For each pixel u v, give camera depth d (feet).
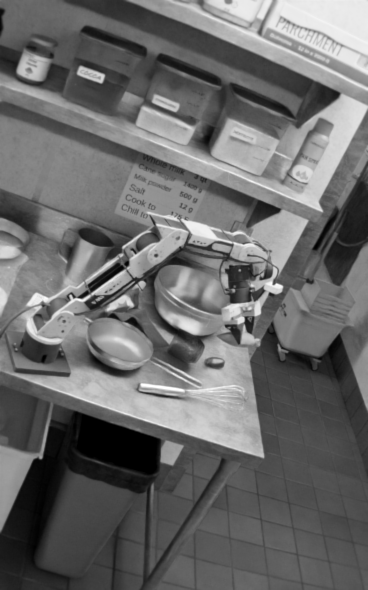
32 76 5.820
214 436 5.578
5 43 6.335
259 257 5.585
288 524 9.611
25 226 7.184
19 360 5.266
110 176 7.051
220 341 6.938
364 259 14.781
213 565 8.372
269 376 12.972
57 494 6.610
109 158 6.956
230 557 8.613
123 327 6.151
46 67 5.842
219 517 9.190
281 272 7.609
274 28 5.590
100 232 6.820
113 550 7.940
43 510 7.772
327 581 8.874
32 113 6.701
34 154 6.915
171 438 5.484
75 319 5.281
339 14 6.240
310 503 10.222
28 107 5.674
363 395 12.709
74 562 7.088
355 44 5.667
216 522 9.082
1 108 6.663
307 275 17.299
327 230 17.518
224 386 5.956
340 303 13.421
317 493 10.505
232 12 5.505
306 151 6.154
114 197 7.165
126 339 6.150
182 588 7.845
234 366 6.641
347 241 15.888
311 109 6.434
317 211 6.182
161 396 5.747
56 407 8.486
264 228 7.357
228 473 5.812
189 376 5.840
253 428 5.896
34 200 7.154
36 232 7.221
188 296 7.236
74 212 7.238
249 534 9.125
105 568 7.649
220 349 6.804
